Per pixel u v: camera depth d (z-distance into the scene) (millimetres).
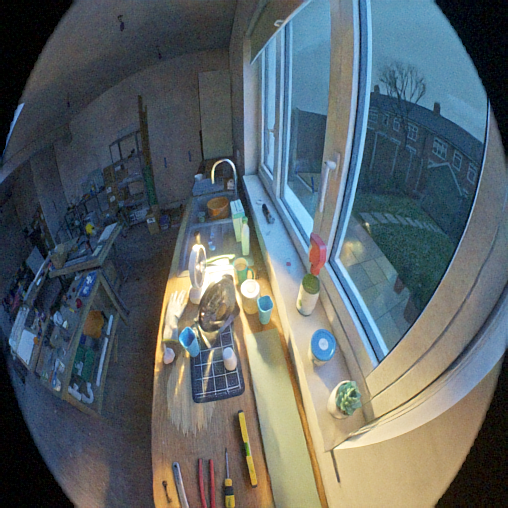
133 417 939
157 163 2921
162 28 943
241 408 491
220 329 683
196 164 3182
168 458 331
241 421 430
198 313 550
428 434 55
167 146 2814
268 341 653
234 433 430
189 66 2113
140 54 1265
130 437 800
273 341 652
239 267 892
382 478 97
